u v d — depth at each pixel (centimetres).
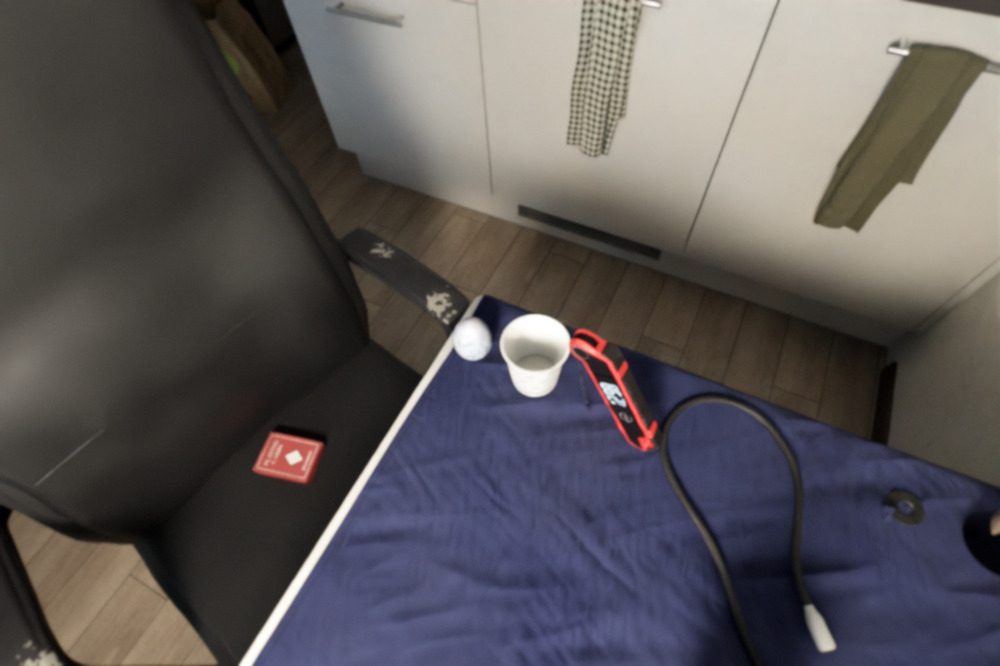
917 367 124.2
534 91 122.8
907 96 84.2
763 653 45.1
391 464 55.5
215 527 76.3
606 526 51.3
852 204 101.0
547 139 132.6
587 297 157.0
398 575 49.5
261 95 206.3
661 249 145.5
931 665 44.2
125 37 48.8
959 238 105.0
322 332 78.8
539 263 164.7
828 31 87.2
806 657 44.8
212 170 61.2
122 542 72.0
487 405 58.7
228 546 74.8
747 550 49.6
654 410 57.7
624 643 45.9
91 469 62.9
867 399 136.1
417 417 58.3
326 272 74.3
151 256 60.1
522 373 53.4
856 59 88.5
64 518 63.4
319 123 207.8
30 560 122.3
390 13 123.2
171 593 72.0
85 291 56.5
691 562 49.2
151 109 53.7
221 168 61.9
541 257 165.9
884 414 128.4
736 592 47.7
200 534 75.7
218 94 57.6
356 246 77.7
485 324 58.6
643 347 147.1
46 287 53.9
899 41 83.9
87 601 117.1
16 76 45.2
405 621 47.4
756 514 51.3
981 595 46.8
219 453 78.9
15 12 43.2
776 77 96.5
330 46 140.0
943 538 49.5
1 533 57.7
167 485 73.0
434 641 46.5
